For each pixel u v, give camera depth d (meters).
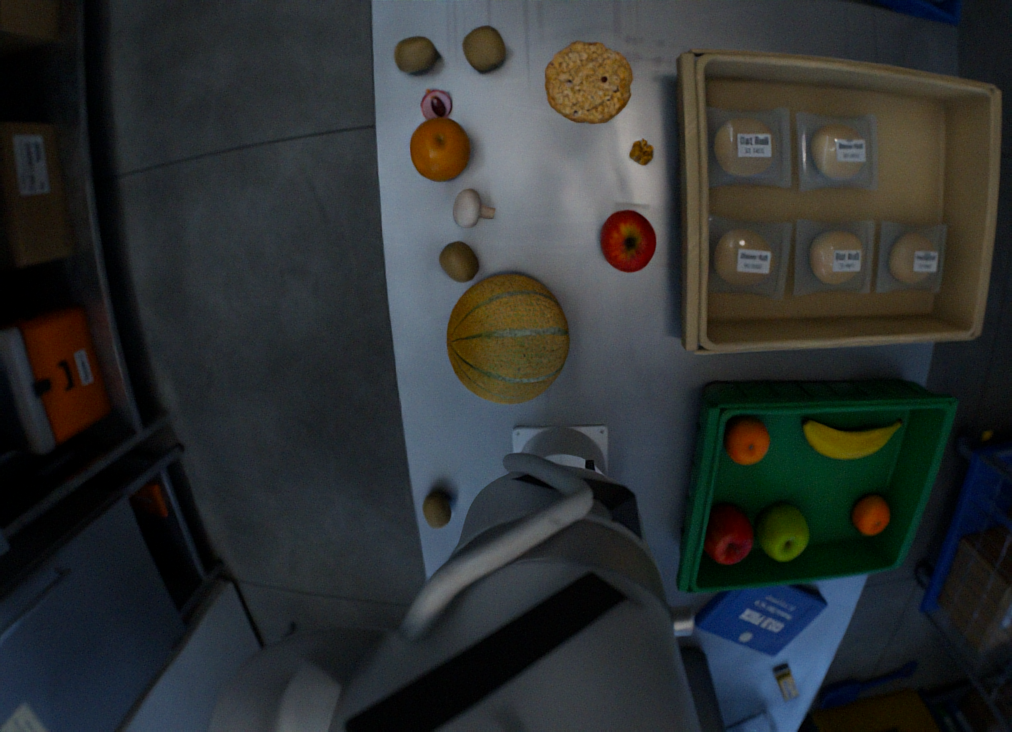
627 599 0.114
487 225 0.576
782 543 0.600
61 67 1.112
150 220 1.466
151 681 1.339
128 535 1.333
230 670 1.780
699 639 0.763
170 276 1.526
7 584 0.870
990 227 0.433
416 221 0.579
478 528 0.148
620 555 0.130
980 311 0.464
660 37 0.495
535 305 0.492
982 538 1.394
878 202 0.517
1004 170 1.208
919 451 0.567
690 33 0.490
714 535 0.614
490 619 0.107
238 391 1.645
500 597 0.113
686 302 0.493
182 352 1.616
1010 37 1.062
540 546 0.128
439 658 0.097
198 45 1.273
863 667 1.935
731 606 0.703
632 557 0.133
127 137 1.375
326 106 1.330
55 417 1.224
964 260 0.475
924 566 1.656
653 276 0.581
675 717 0.083
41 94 1.140
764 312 0.571
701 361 0.610
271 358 1.594
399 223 0.581
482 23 0.503
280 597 1.966
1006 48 1.077
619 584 0.118
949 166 0.479
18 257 1.097
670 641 0.112
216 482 1.788
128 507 1.351
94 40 1.260
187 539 1.709
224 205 1.438
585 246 0.576
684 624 0.137
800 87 0.485
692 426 0.638
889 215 0.520
